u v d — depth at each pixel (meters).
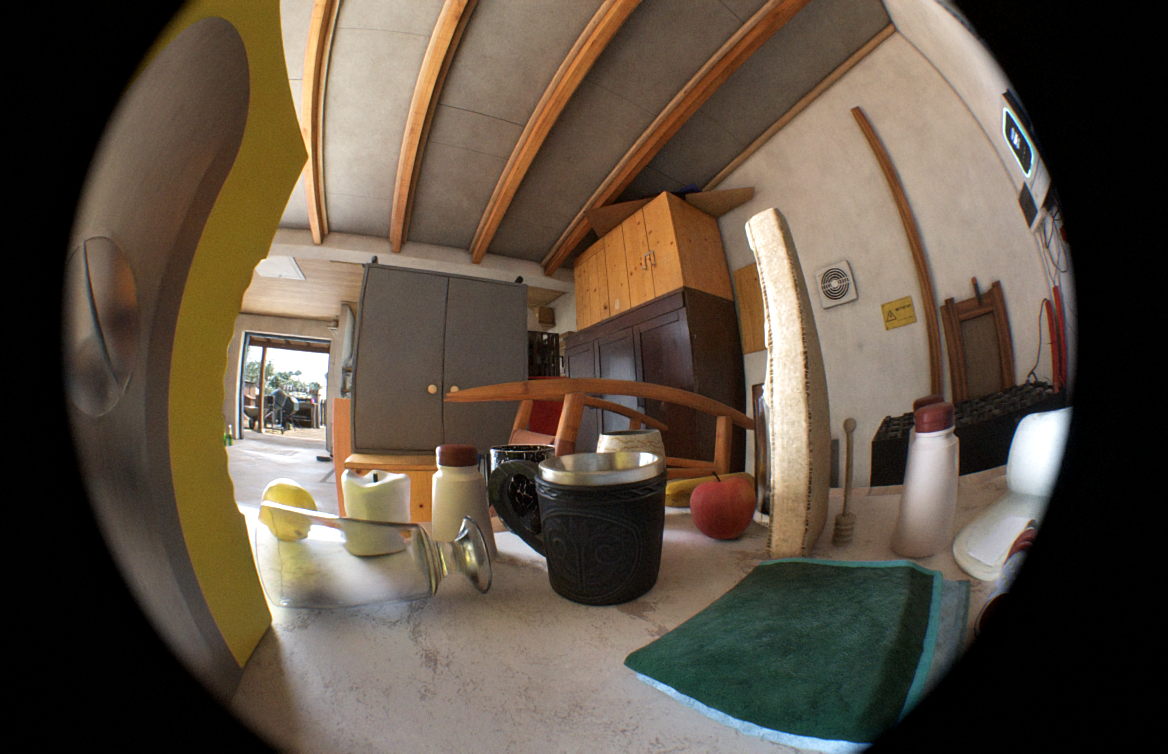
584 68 1.246
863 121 1.044
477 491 0.247
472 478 0.249
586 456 0.265
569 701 0.074
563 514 0.182
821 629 0.063
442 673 0.085
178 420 0.051
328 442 4.504
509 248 2.737
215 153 0.054
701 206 2.100
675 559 0.221
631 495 0.177
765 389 0.212
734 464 1.731
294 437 5.405
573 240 2.581
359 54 0.938
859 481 1.133
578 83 1.330
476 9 0.916
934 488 0.089
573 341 2.847
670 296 1.877
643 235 2.124
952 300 0.721
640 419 1.187
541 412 1.768
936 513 0.080
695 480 0.365
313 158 1.338
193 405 0.063
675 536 0.272
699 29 1.069
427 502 0.910
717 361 1.817
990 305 0.484
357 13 0.710
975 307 0.582
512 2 0.916
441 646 0.108
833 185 1.372
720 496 0.240
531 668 0.099
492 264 2.751
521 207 2.306
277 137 0.098
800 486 0.165
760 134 1.745
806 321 0.201
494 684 0.084
